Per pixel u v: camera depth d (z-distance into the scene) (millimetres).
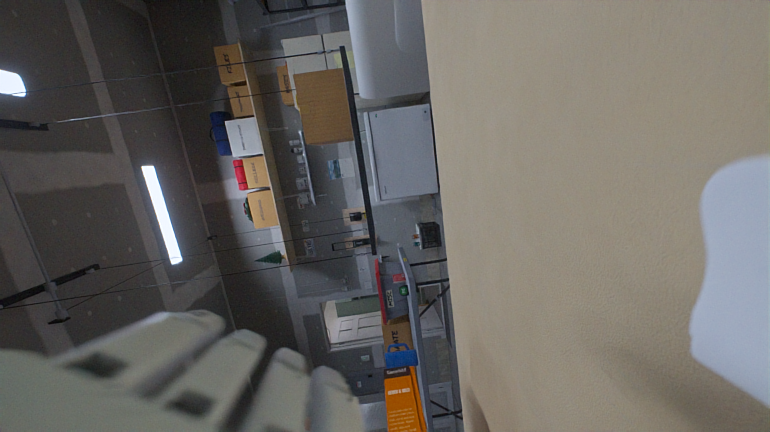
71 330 2435
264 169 4100
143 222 3352
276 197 4252
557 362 270
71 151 2655
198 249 4283
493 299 413
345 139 1987
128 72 3459
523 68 254
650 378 172
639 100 153
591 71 181
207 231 4574
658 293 159
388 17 700
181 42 4051
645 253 163
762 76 105
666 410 164
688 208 137
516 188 299
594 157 189
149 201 3487
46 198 2395
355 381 5191
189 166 4363
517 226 309
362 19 698
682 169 137
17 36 2358
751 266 60
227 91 4212
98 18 3152
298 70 3517
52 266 2365
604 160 182
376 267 2435
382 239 4797
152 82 3840
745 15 107
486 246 409
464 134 431
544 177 248
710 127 123
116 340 73
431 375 5386
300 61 3498
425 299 7463
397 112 3729
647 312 167
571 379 252
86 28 2990
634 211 166
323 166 4504
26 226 2143
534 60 237
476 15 331
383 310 2385
